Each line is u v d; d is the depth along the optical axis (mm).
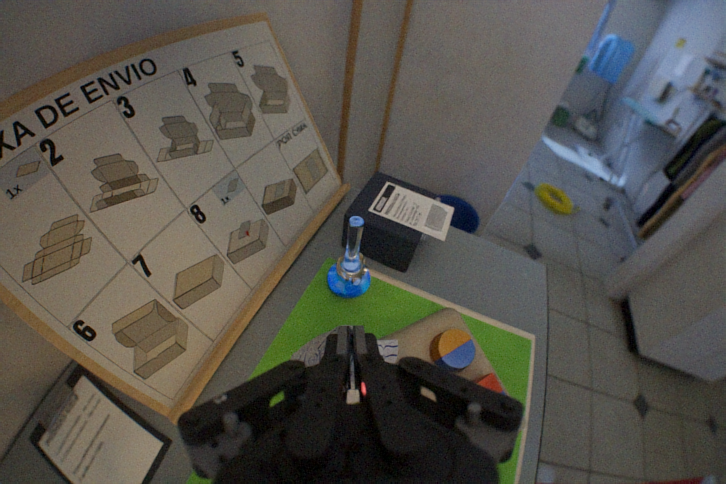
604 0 657
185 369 248
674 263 1140
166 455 207
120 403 222
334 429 76
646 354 1147
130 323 203
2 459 124
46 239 142
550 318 1358
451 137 1289
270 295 358
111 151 187
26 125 120
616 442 931
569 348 1249
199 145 267
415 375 111
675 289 1080
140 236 216
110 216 190
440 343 309
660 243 1204
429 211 406
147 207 221
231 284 308
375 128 1157
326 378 99
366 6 613
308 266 399
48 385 201
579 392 1094
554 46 846
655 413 1028
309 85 562
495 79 1028
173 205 245
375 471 63
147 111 212
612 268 1722
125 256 203
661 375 1186
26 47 107
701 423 977
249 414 88
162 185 234
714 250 891
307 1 416
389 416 77
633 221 2250
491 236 1694
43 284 139
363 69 783
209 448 70
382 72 944
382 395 90
